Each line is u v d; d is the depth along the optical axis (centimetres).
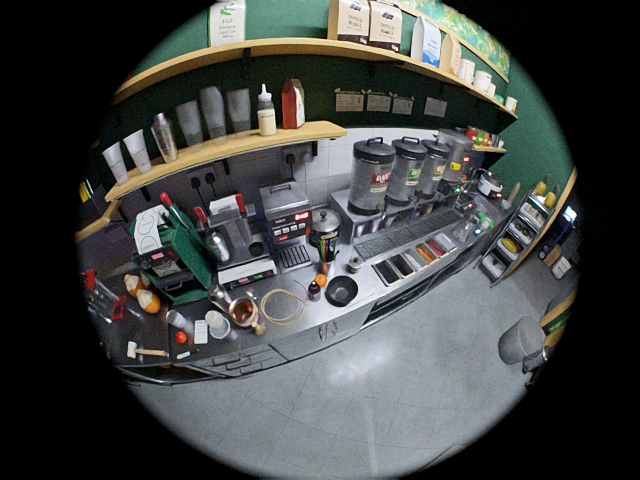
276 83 67.9
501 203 153.6
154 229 55.5
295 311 83.3
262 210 111.5
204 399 99.6
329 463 72.2
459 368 123.6
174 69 35.2
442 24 60.2
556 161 93.4
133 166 57.2
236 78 58.9
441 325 158.3
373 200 96.8
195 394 100.5
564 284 164.4
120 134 44.0
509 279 191.1
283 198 80.2
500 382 100.5
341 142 103.2
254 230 115.6
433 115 112.3
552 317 112.5
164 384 90.7
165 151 50.0
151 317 74.0
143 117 47.3
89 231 41.4
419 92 96.3
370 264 105.2
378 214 105.9
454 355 133.9
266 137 65.4
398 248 112.7
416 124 113.8
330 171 113.9
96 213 43.3
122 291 80.2
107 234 63.4
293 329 77.6
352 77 78.1
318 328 92.7
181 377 96.5
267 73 63.0
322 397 115.9
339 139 101.4
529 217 126.2
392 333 156.5
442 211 145.1
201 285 86.0
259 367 112.1
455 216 138.0
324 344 127.5
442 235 124.5
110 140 41.7
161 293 86.6
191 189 82.0
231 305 72.5
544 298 157.6
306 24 51.5
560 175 93.3
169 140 48.9
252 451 73.7
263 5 38.0
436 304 175.9
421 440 80.3
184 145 66.9
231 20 30.1
